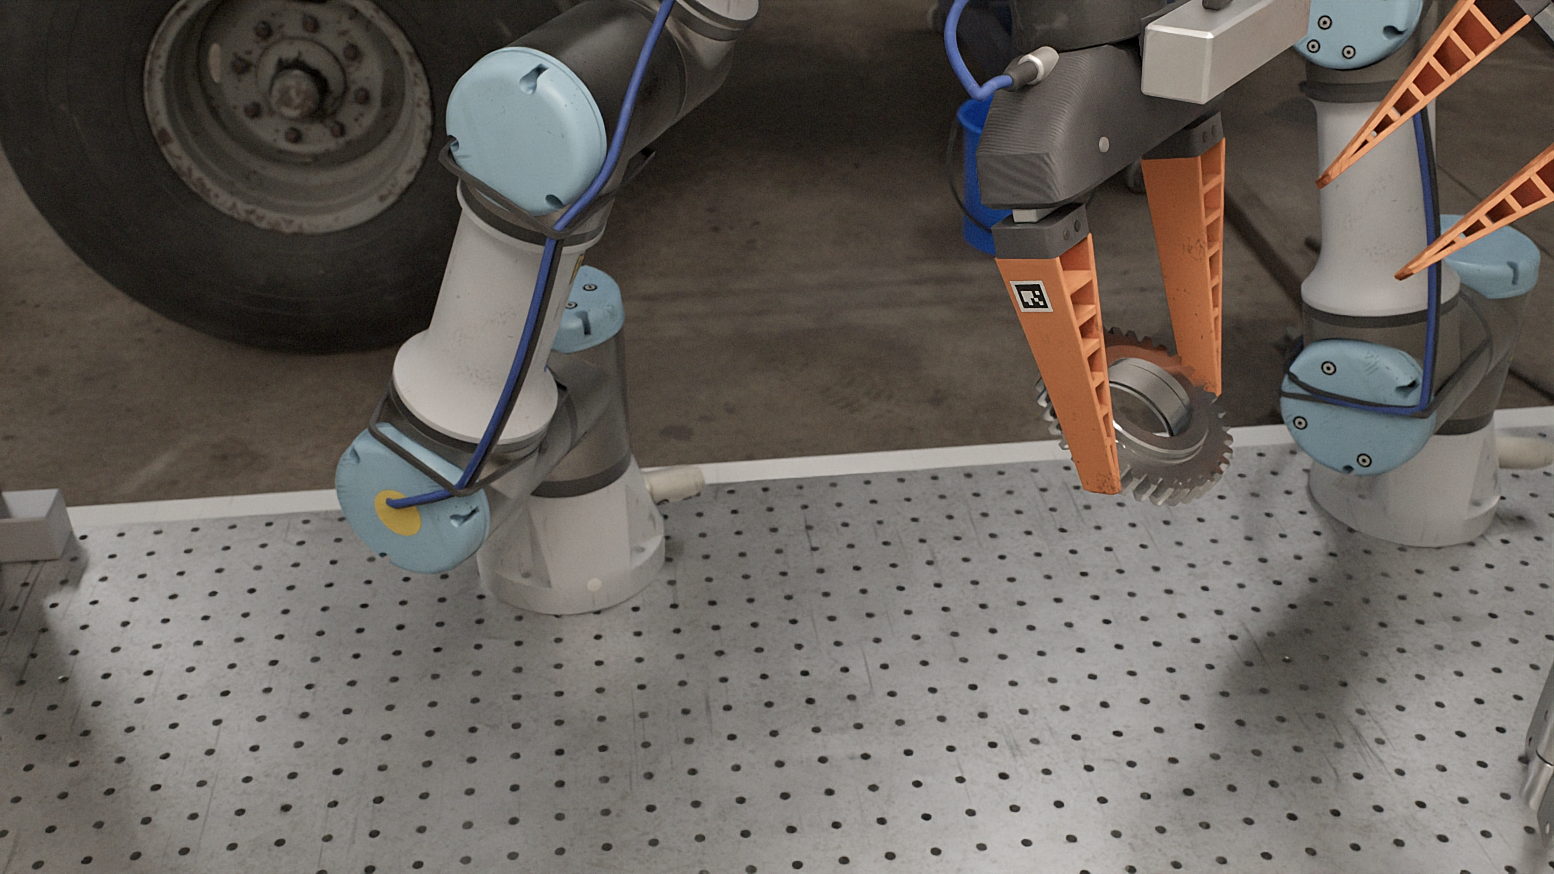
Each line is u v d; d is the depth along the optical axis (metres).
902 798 0.858
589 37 0.699
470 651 0.963
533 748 0.891
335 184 2.679
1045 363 0.590
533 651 0.963
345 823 0.841
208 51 2.567
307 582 1.021
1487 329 0.959
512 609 0.998
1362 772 0.876
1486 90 3.949
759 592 1.014
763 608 0.999
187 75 2.555
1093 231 3.223
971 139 3.040
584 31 0.702
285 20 2.538
